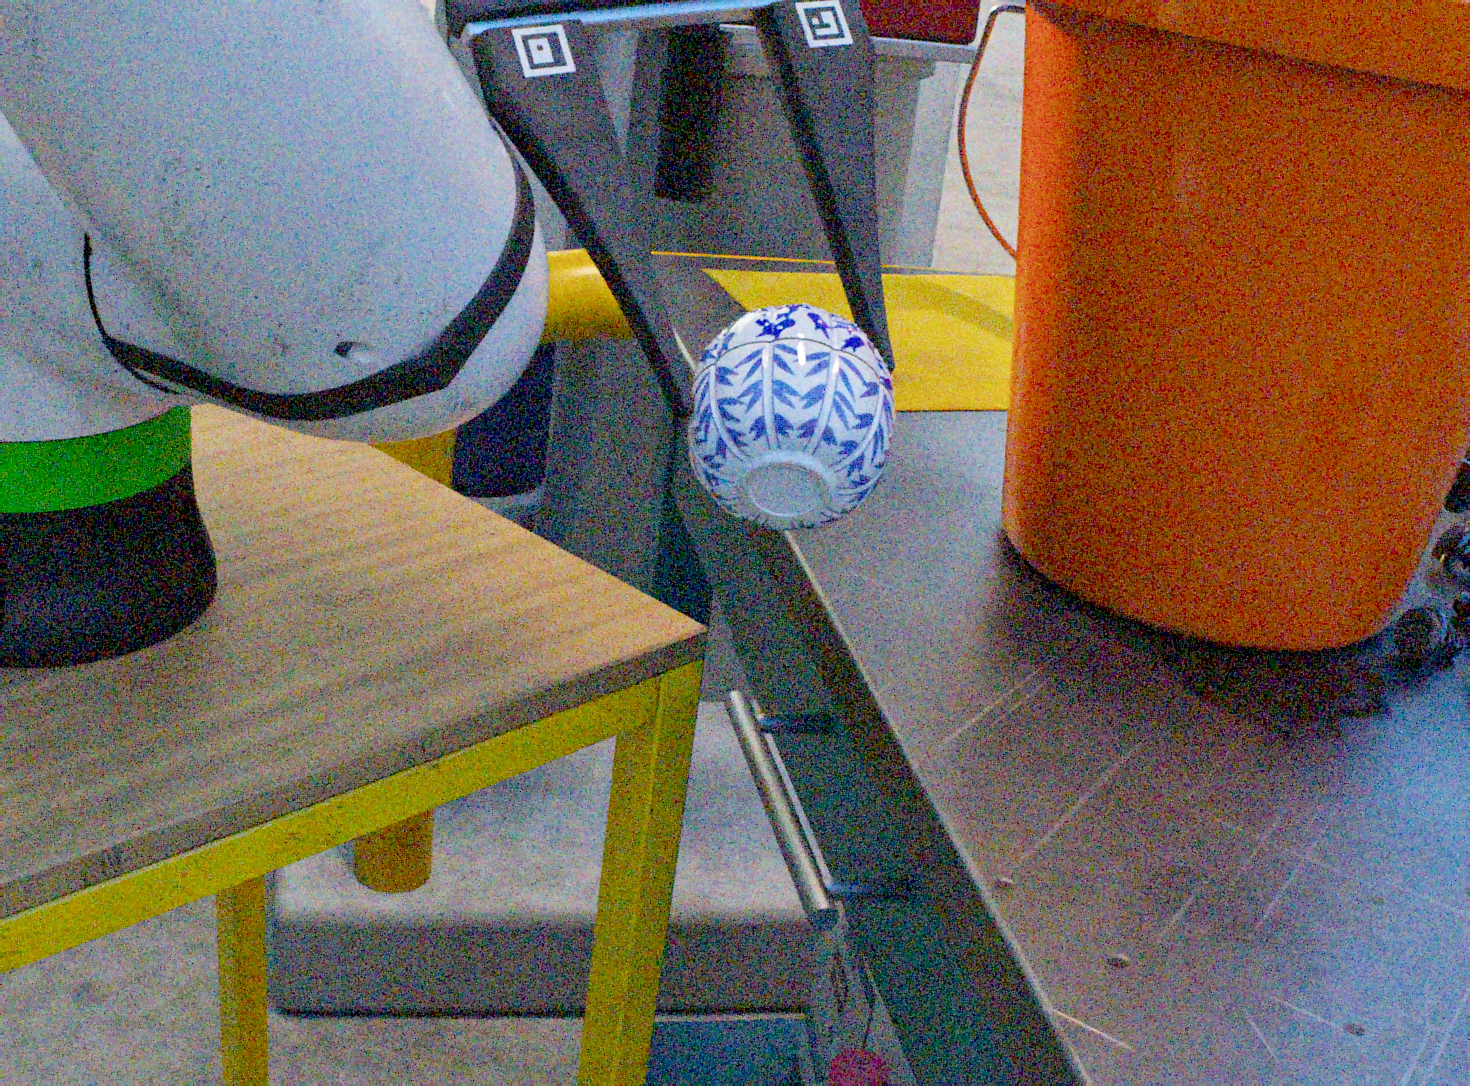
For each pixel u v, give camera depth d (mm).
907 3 1710
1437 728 615
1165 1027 448
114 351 579
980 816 543
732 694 783
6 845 563
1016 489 722
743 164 1778
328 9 435
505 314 539
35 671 672
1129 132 599
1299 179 562
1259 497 626
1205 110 571
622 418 1948
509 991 1698
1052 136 641
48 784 599
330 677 686
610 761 1923
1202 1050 439
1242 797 562
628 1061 847
